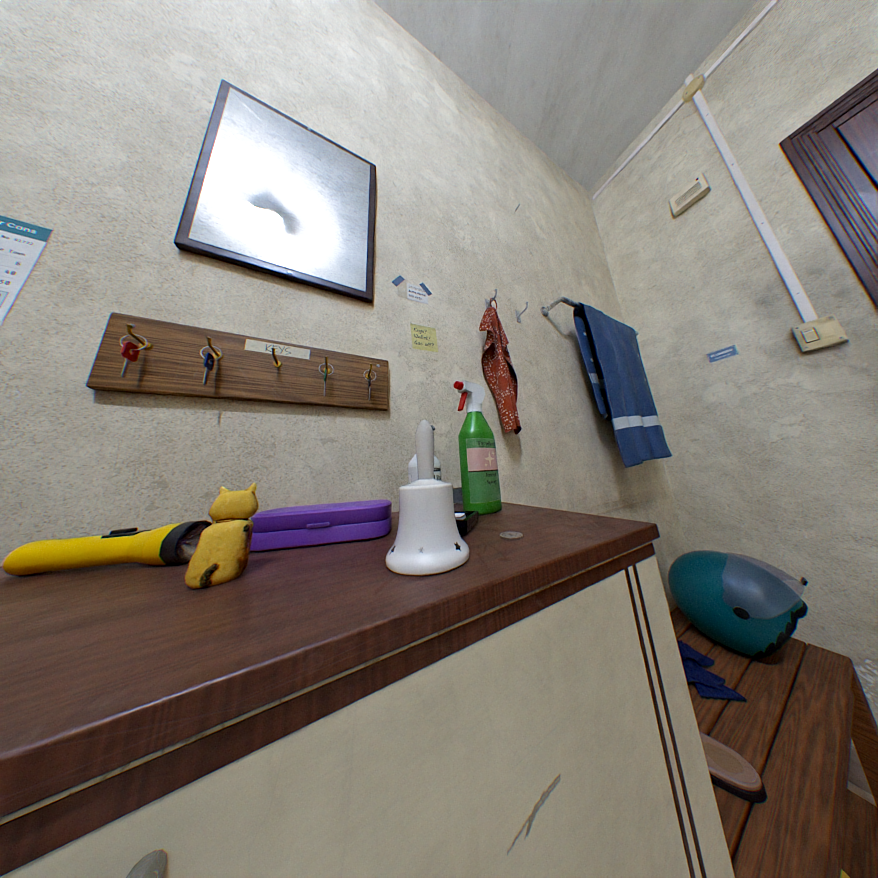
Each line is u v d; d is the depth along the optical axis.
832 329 0.716
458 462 0.563
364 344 0.521
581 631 0.180
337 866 0.093
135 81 0.431
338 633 0.108
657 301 1.145
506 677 0.143
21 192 0.330
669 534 0.956
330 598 0.140
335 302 0.513
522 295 0.867
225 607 0.137
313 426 0.434
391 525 0.306
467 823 0.116
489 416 0.646
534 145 1.273
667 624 0.234
